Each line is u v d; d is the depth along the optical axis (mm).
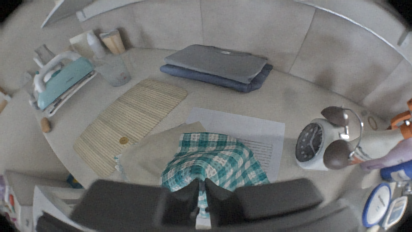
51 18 189
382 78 183
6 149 287
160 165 239
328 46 234
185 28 385
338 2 92
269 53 364
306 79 382
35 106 348
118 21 411
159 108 331
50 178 690
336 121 152
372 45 133
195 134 257
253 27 297
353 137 260
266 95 349
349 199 139
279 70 408
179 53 376
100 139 286
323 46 244
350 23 127
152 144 266
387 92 197
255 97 345
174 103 338
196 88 370
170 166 180
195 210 67
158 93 361
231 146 226
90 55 584
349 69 250
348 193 160
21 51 222
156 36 464
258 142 275
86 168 245
